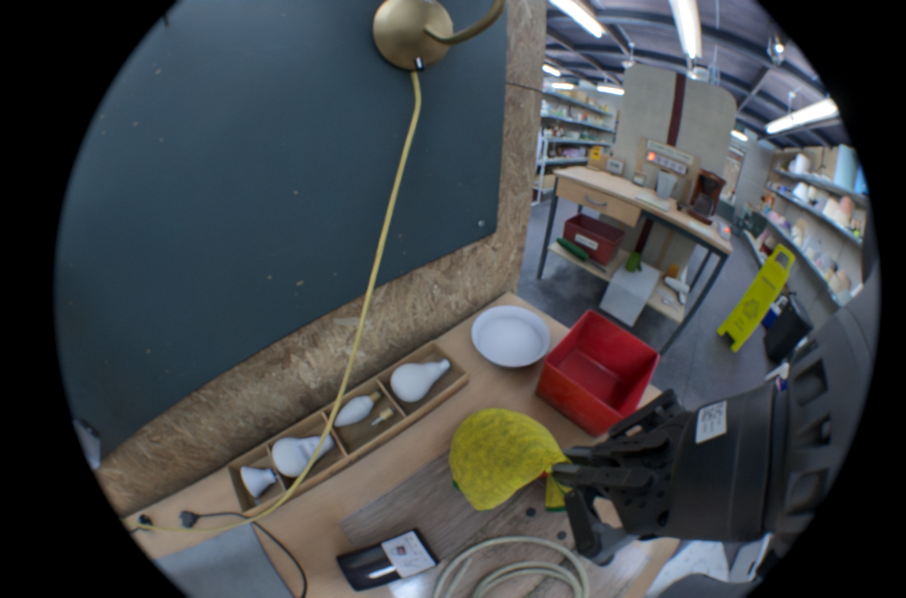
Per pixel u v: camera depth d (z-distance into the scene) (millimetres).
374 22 121
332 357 332
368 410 335
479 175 332
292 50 102
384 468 288
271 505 193
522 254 571
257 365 242
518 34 237
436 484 276
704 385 1109
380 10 113
